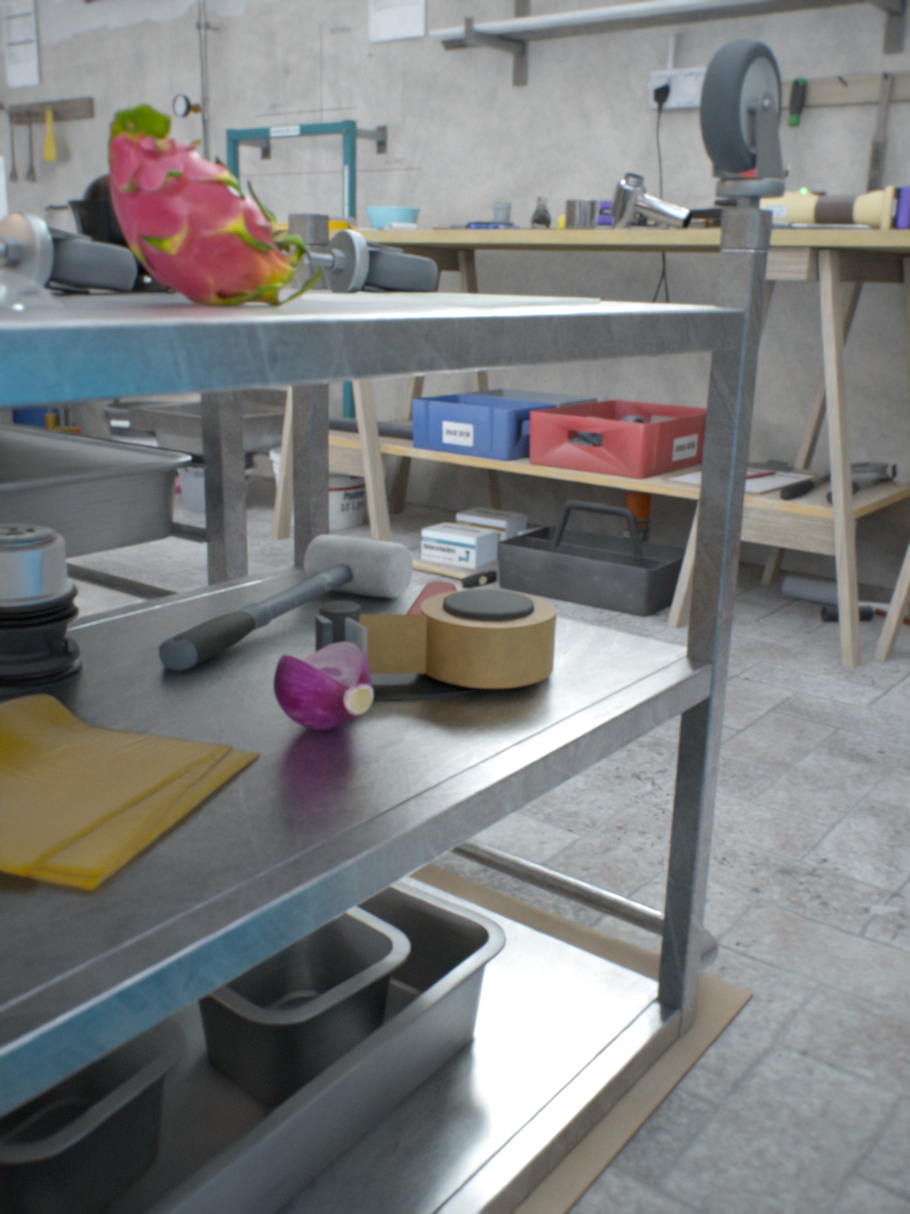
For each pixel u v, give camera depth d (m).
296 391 1.255
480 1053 1.039
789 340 2.840
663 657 1.023
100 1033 0.533
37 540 0.888
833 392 2.139
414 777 0.768
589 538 2.825
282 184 3.752
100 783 0.732
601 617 2.513
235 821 0.700
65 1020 0.516
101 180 0.906
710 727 1.030
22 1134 0.917
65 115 4.317
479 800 0.752
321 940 1.092
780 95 0.901
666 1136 1.001
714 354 0.953
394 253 0.985
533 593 2.667
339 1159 0.911
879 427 2.750
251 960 0.606
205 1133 0.929
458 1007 1.014
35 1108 0.937
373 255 0.983
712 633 1.007
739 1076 1.078
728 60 0.846
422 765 0.787
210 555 1.555
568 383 3.249
